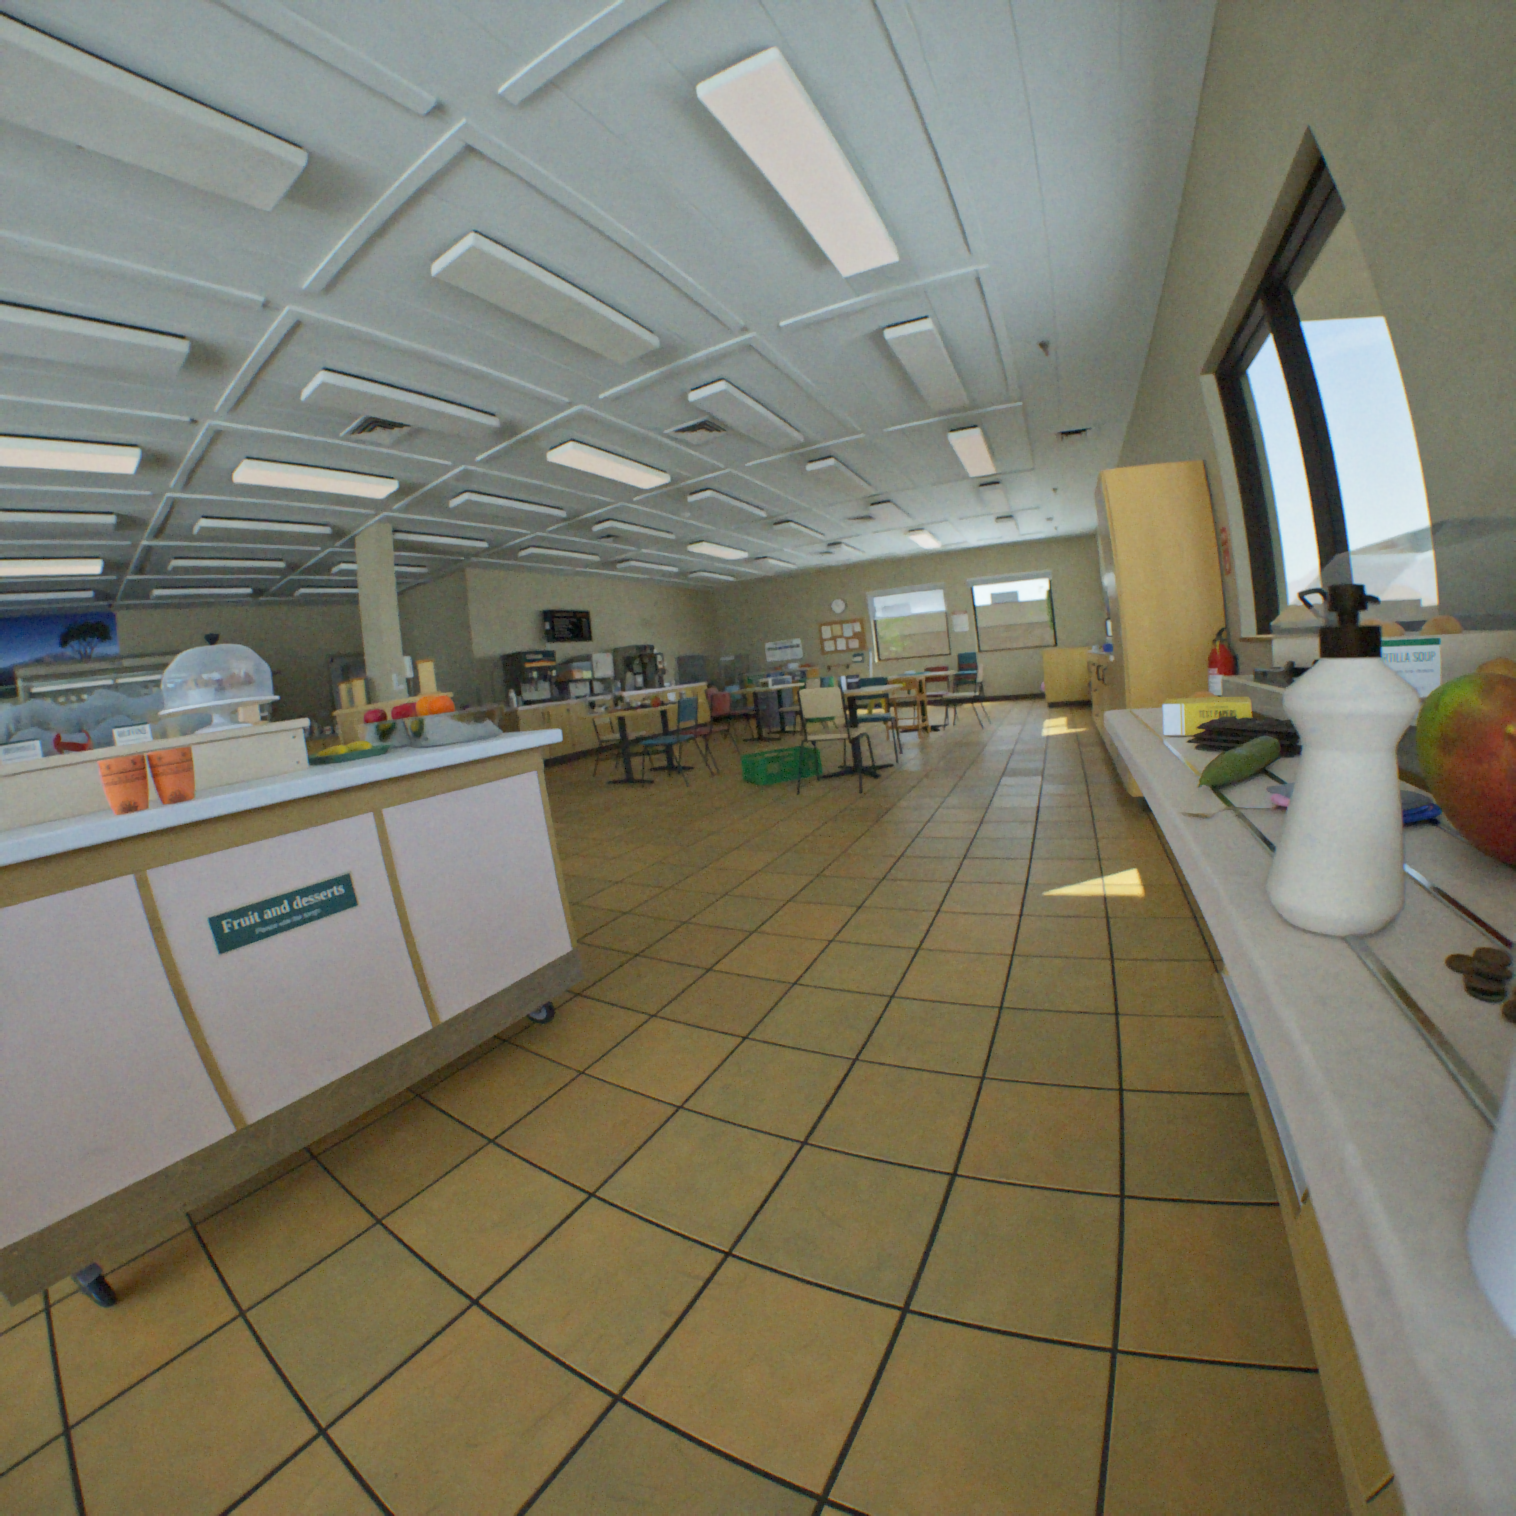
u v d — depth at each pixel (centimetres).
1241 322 165.4
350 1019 100.5
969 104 128.9
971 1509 33.2
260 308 175.7
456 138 123.8
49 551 314.0
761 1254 78.2
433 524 541.7
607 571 937.6
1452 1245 6.4
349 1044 99.1
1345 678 19.8
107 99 62.4
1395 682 18.4
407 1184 92.8
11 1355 33.5
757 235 203.6
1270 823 36.6
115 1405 33.6
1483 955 14.8
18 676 317.0
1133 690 283.8
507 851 142.2
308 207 133.5
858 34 103.4
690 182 167.2
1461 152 39.8
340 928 101.9
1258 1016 19.5
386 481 395.6
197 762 93.1
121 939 65.6
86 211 92.9
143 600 523.1
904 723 856.3
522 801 147.7
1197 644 263.7
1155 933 165.0
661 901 256.8
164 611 585.3
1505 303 45.2
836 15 96.8
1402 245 62.3
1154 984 138.0
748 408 370.9
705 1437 46.1
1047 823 299.9
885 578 1134.1
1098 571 944.6
